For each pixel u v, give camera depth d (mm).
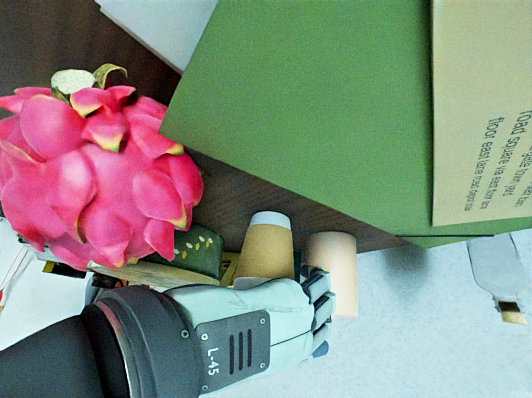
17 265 2169
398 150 106
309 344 145
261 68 78
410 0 56
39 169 86
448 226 174
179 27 78
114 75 132
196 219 322
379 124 94
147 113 118
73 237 96
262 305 130
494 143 93
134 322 85
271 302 133
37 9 105
